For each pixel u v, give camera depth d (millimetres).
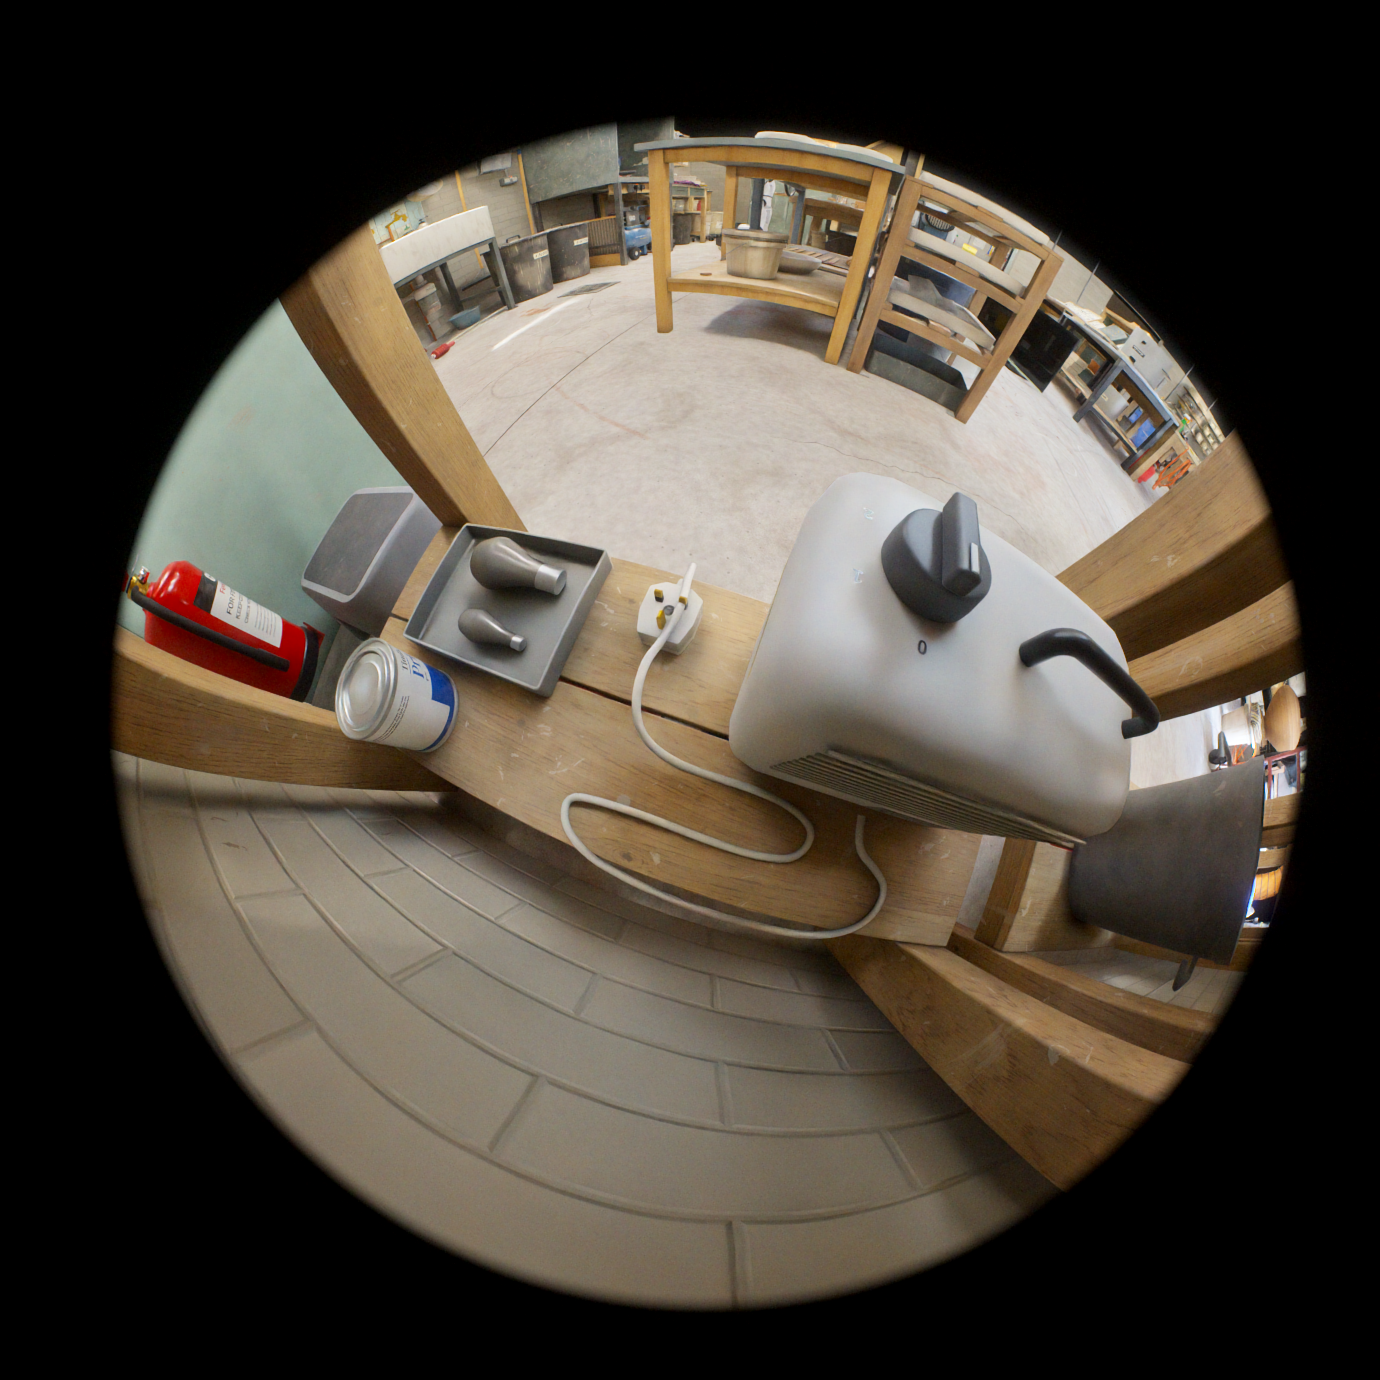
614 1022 206
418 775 403
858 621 103
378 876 225
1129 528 114
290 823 181
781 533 613
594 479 633
